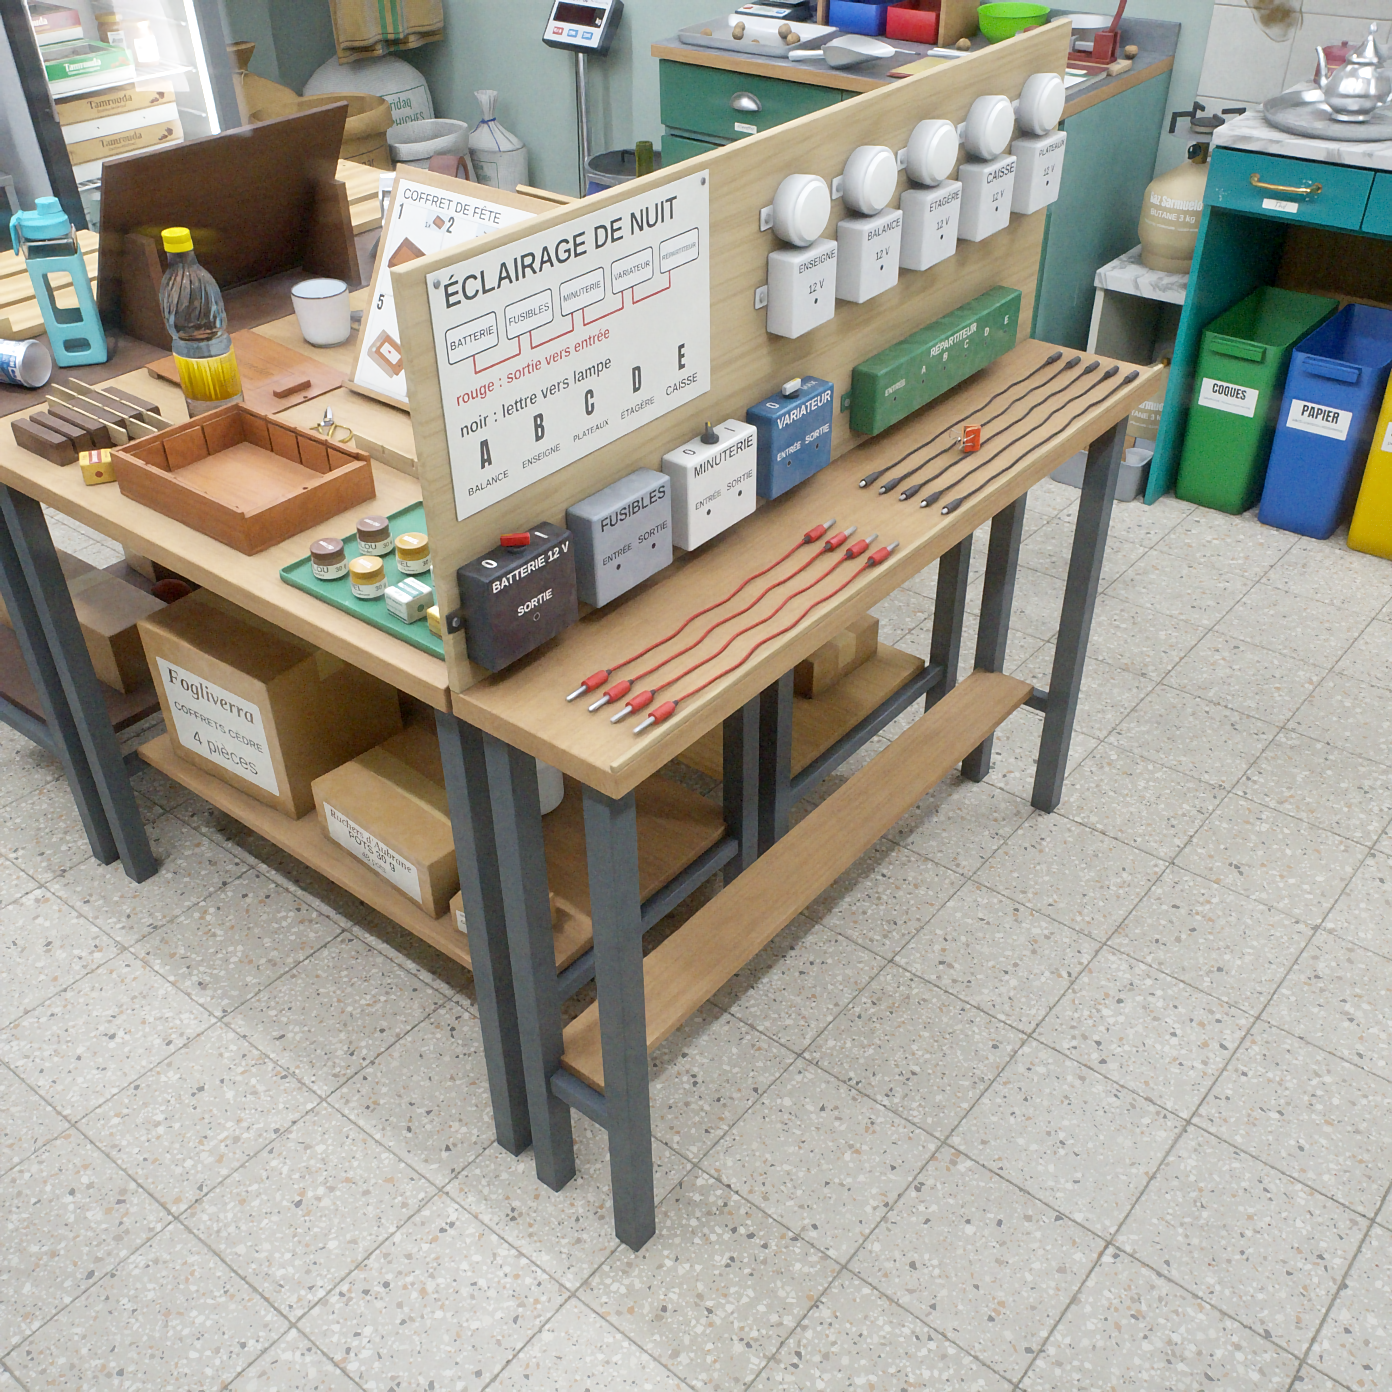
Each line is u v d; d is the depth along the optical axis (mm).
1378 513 3343
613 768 1427
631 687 1550
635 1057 1750
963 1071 2201
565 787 2358
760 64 3691
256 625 2274
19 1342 1889
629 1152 1839
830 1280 1927
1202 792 2722
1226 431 3475
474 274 1340
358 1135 2129
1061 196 3437
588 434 1549
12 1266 1975
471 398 1395
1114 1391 1804
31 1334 1898
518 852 1663
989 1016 2287
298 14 5020
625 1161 1858
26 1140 2139
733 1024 2283
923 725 2476
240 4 4846
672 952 2054
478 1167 2078
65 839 2676
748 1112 2146
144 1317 1909
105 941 2461
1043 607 3253
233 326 2407
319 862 2223
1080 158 3440
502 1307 1905
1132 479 3594
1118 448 2254
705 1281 1929
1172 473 3659
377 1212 2024
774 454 1775
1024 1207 2011
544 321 1434
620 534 1591
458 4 5054
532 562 1492
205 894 2548
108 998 2357
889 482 1897
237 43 4698
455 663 1522
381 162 4611
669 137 4019
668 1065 2219
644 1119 1831
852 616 1701
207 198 2327
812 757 2425
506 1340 1869
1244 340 3340
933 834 2638
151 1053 2263
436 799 2168
